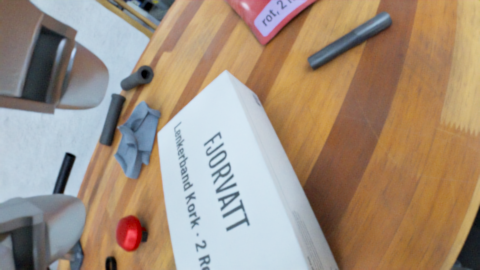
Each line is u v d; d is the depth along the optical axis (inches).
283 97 9.30
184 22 18.85
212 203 6.71
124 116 19.47
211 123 8.03
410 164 5.57
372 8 8.00
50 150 26.92
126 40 31.39
